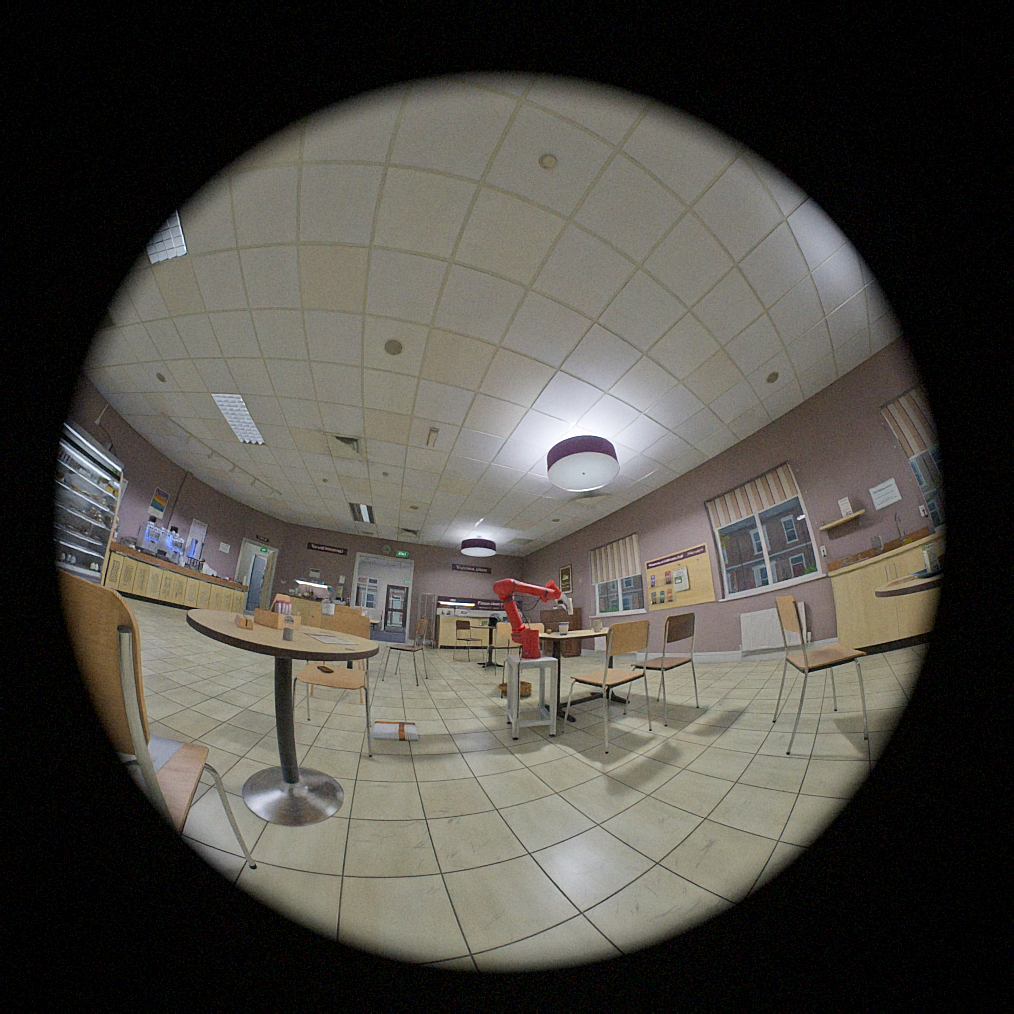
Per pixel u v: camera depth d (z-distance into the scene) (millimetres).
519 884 282
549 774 950
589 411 2672
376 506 5197
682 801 506
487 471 3945
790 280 659
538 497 4732
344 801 554
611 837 435
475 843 466
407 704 1973
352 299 1393
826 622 1276
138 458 1813
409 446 3338
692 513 3470
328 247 934
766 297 912
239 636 431
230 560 4486
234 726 700
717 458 3075
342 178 505
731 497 2850
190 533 3364
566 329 1764
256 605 6906
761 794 322
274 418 2492
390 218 862
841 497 1285
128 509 1685
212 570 3695
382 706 1806
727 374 1794
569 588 6268
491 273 1340
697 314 1342
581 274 1289
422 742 1276
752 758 553
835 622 1168
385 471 3916
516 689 1542
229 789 305
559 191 735
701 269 978
